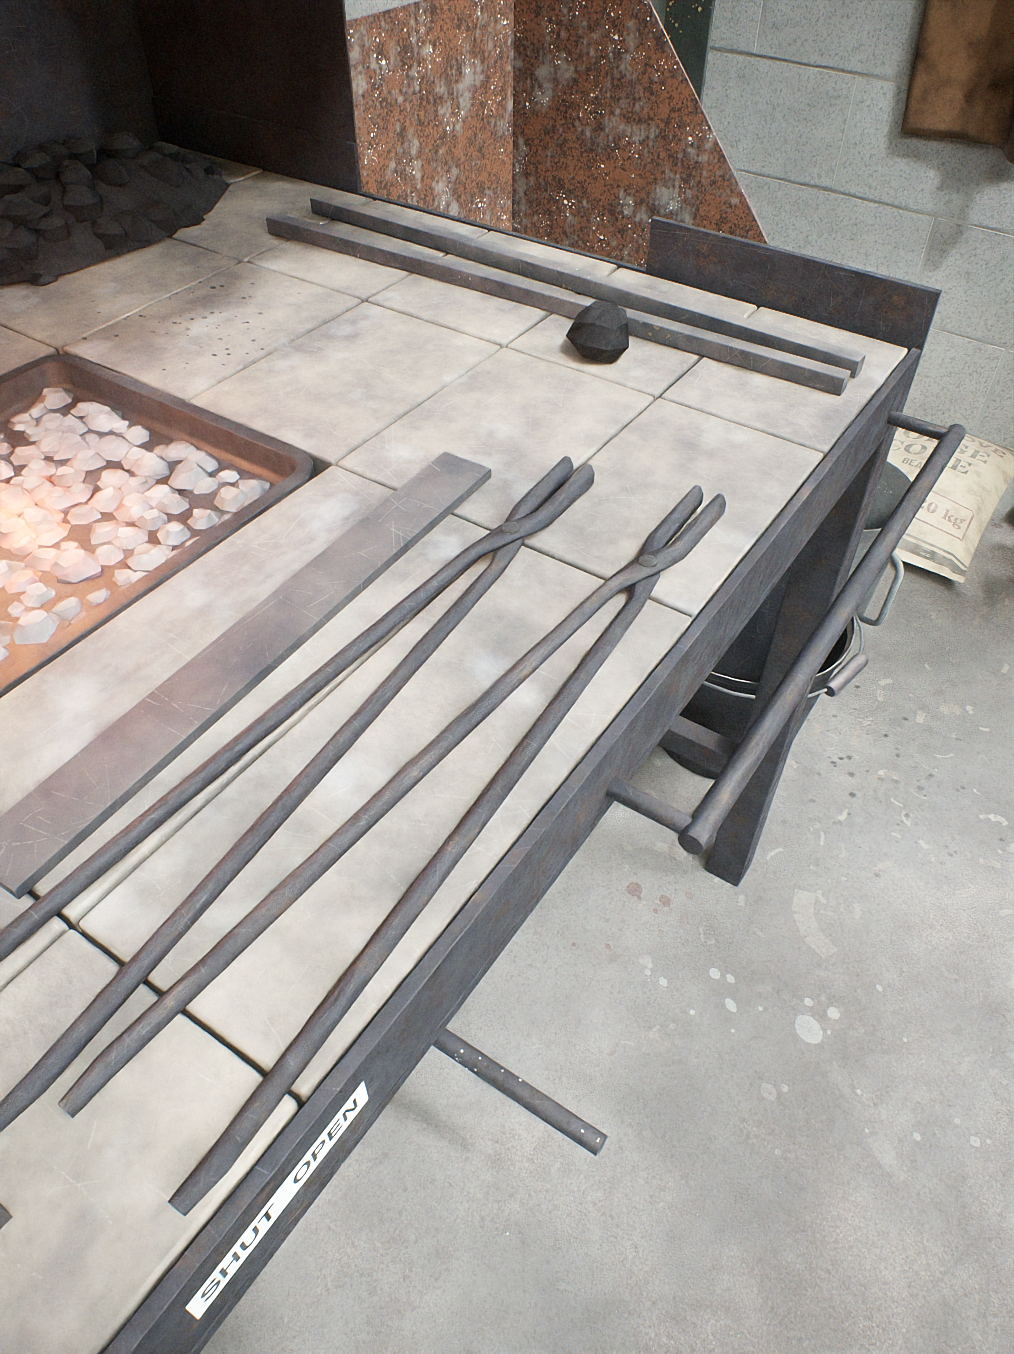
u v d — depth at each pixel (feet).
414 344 2.663
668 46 5.275
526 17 5.613
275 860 1.493
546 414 2.412
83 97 3.513
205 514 2.209
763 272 2.807
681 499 2.071
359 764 1.628
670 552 1.955
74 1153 1.186
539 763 1.635
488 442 2.319
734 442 2.333
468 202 6.040
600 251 6.284
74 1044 1.255
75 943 1.387
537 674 1.781
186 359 2.586
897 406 2.728
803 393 2.506
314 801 1.573
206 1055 1.277
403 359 2.603
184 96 3.657
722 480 2.220
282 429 2.351
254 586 1.938
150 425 2.499
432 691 1.747
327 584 1.905
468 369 2.579
